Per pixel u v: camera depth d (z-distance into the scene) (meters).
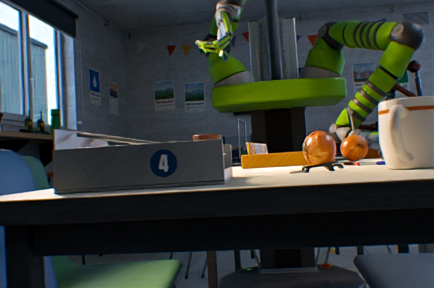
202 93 6.231
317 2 5.729
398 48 1.412
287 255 1.955
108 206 0.427
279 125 1.981
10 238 0.484
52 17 4.335
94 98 5.270
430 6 5.869
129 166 0.501
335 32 1.705
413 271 1.174
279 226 0.447
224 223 0.455
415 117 0.559
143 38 6.377
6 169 0.932
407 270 1.186
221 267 3.238
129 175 0.500
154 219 0.422
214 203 0.412
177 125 6.263
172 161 0.498
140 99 6.349
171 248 0.462
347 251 3.506
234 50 6.195
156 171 0.498
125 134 6.229
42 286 0.500
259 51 2.009
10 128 3.605
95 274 1.380
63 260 1.467
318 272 1.926
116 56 6.077
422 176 0.418
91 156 0.504
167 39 6.329
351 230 0.437
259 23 2.014
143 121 6.331
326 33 1.756
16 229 0.483
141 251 0.467
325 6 5.895
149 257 3.741
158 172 0.498
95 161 0.503
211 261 1.547
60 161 0.506
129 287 1.186
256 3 5.625
